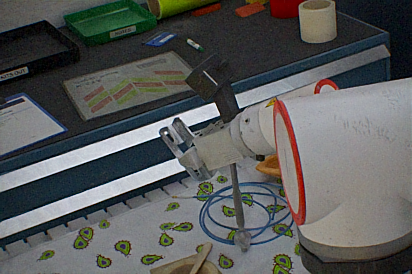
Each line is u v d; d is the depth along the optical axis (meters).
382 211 0.669
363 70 2.303
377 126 0.657
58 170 1.936
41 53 2.504
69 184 2.002
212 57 1.181
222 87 1.161
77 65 2.383
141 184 2.065
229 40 2.398
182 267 1.480
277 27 2.441
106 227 1.691
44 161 1.939
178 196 1.748
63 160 1.950
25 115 2.103
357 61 2.251
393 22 2.777
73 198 2.013
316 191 0.657
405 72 2.809
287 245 1.549
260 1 2.650
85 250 1.626
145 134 2.023
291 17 2.488
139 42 2.485
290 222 1.617
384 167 0.655
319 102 0.679
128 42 2.498
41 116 2.084
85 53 2.463
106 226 1.694
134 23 2.533
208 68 1.160
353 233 0.676
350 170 0.654
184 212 1.702
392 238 0.680
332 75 2.214
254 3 2.612
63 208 1.996
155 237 1.633
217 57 1.188
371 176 0.657
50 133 1.987
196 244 1.593
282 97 1.118
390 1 2.753
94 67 2.350
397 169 0.657
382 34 2.287
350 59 2.249
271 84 2.162
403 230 0.685
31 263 1.611
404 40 2.753
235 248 1.563
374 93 0.680
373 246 0.678
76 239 1.666
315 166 0.651
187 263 1.482
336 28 2.368
